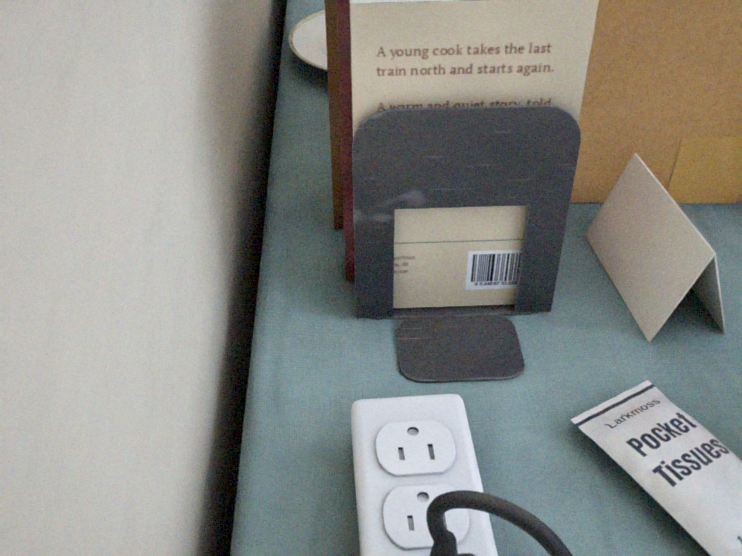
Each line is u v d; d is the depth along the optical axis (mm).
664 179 533
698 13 463
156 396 295
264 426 396
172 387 322
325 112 650
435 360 428
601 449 383
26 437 175
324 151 602
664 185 536
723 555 325
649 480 352
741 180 533
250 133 626
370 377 421
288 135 621
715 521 333
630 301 460
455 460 341
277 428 395
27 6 183
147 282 287
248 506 360
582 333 446
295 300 469
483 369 422
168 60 334
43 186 190
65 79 208
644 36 471
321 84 690
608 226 494
